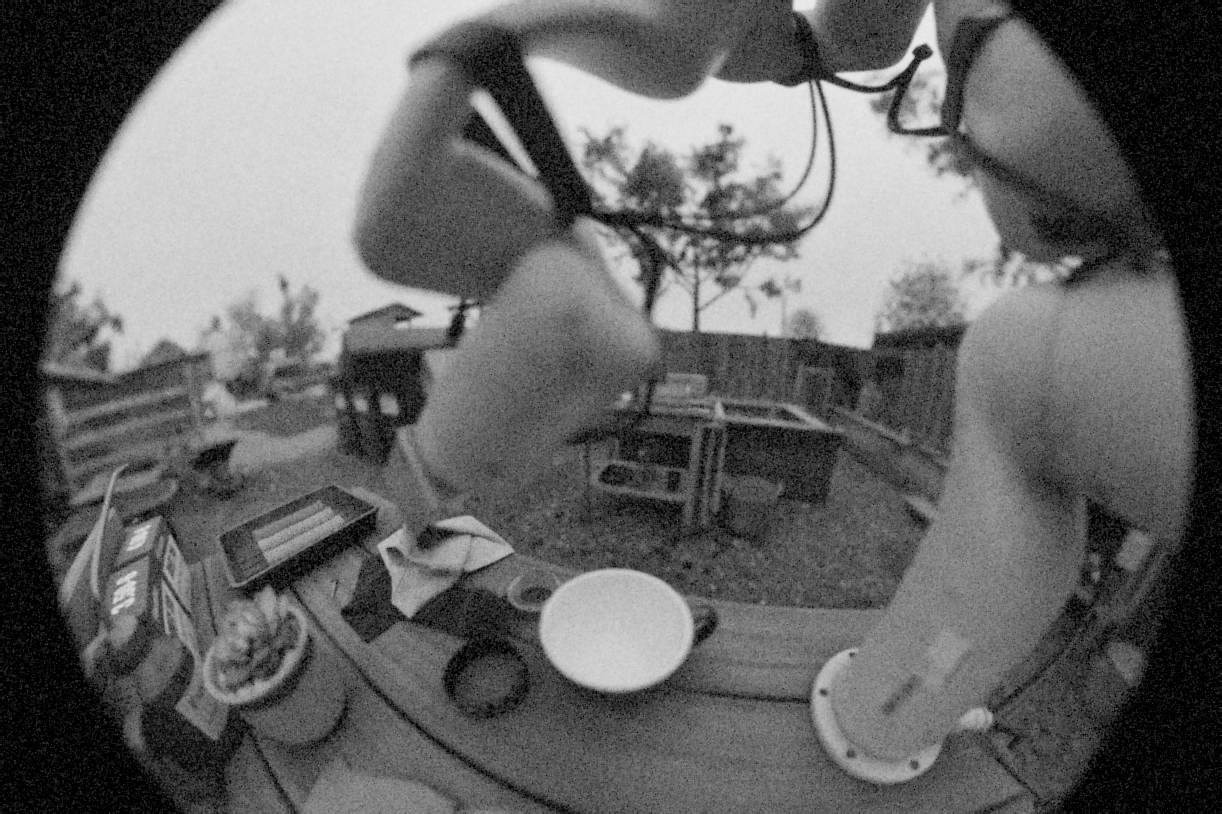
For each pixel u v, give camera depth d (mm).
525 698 167
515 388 100
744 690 171
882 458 2451
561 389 99
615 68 81
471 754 116
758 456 2082
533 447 128
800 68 96
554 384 98
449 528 317
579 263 97
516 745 129
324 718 88
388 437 2333
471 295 121
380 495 1946
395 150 54
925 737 63
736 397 4564
